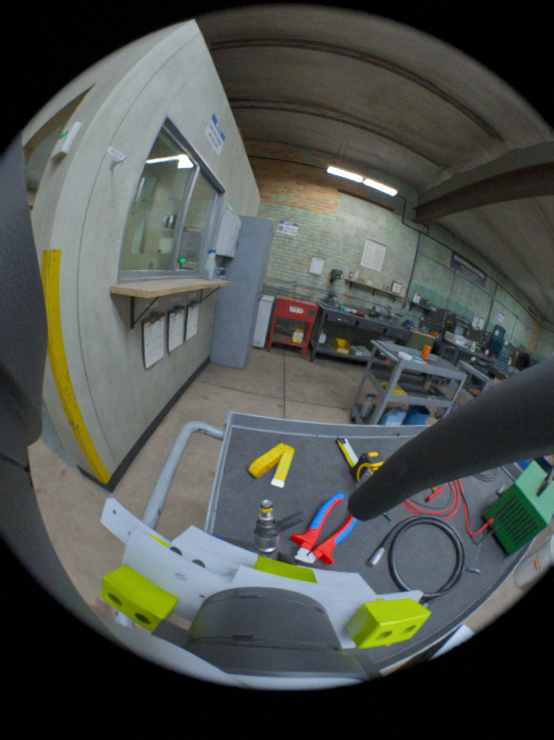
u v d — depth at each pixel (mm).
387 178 2770
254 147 2592
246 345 2389
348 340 3856
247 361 2739
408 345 3151
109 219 489
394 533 208
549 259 1153
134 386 945
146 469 903
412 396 1505
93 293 541
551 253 1033
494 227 1870
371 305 3630
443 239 3123
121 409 826
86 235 410
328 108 1412
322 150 2557
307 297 3589
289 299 3068
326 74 766
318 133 2056
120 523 57
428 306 3450
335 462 375
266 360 2914
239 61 584
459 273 3345
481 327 3726
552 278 1368
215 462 1144
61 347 414
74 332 476
